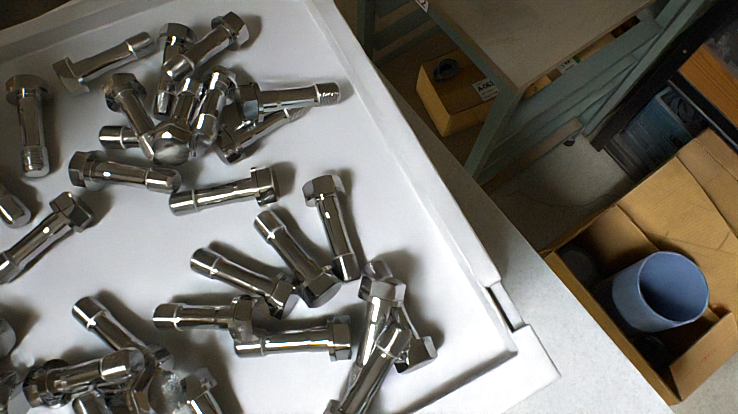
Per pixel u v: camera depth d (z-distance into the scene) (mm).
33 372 292
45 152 350
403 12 1960
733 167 1230
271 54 398
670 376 1413
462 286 342
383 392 317
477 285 330
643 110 1595
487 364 325
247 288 318
